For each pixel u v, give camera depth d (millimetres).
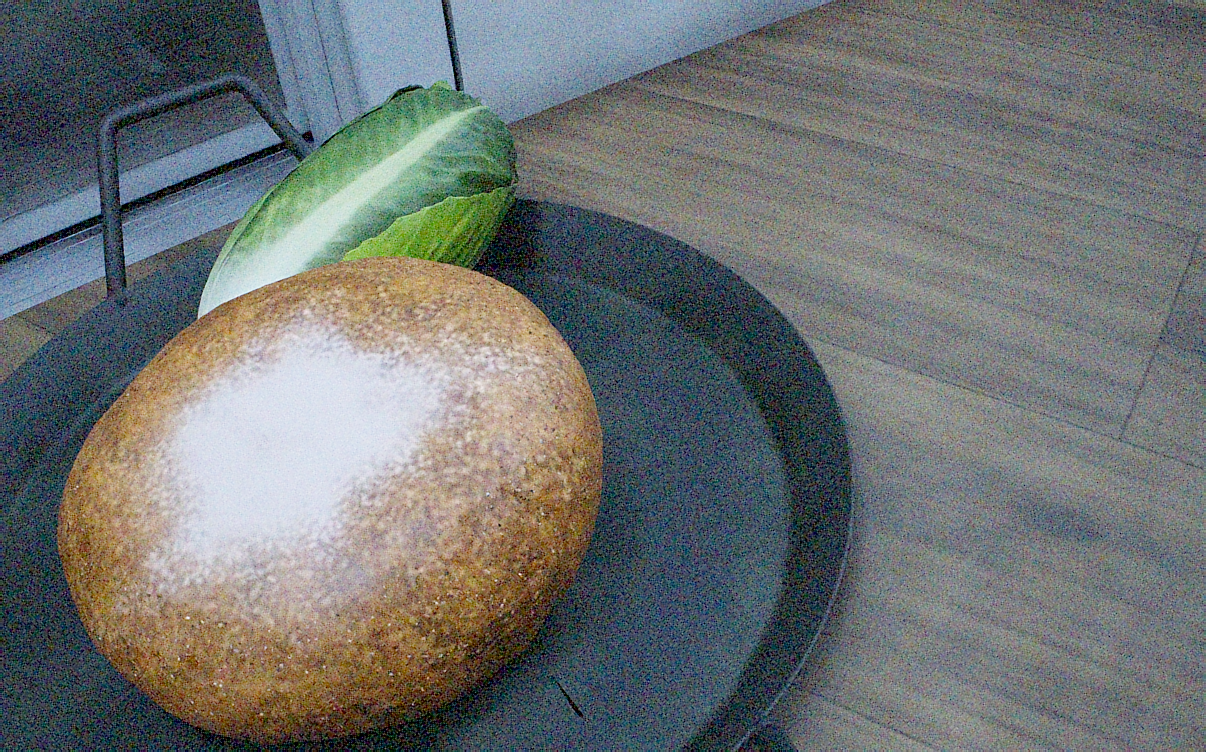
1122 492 465
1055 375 519
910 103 709
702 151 680
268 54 666
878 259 591
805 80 738
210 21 633
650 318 563
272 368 394
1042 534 452
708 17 766
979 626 422
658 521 467
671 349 545
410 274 418
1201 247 584
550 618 435
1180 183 629
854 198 634
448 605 357
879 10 812
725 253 603
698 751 379
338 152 499
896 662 413
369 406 383
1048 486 470
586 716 403
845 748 389
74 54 597
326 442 377
